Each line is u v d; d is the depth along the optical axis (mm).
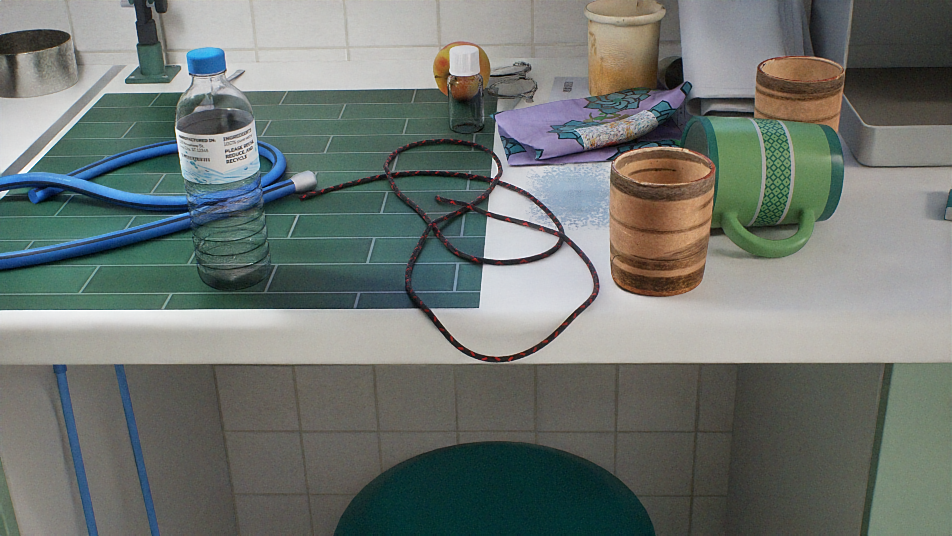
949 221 968
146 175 1108
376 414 1638
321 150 1151
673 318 847
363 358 868
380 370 1605
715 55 1159
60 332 870
